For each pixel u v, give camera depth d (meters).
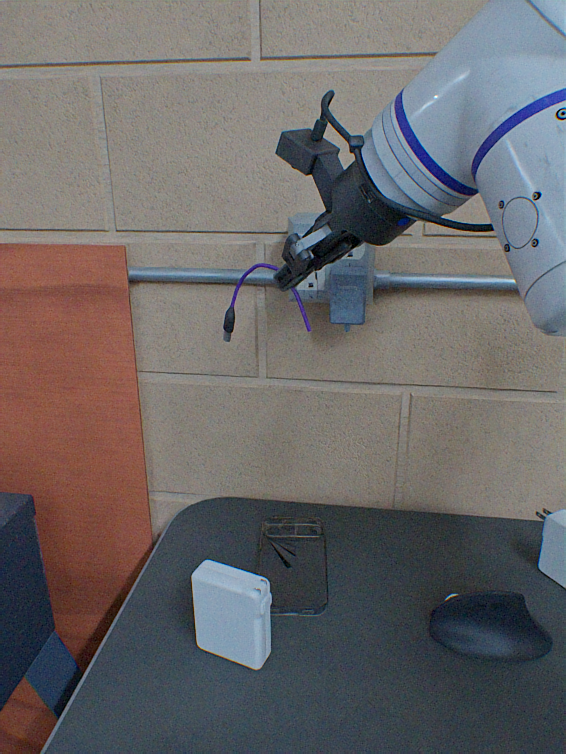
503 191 0.373
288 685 0.564
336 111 0.707
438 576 0.705
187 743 0.509
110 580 0.974
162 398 0.881
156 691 0.558
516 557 0.736
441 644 0.607
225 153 0.743
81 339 0.835
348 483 0.886
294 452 0.881
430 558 0.735
